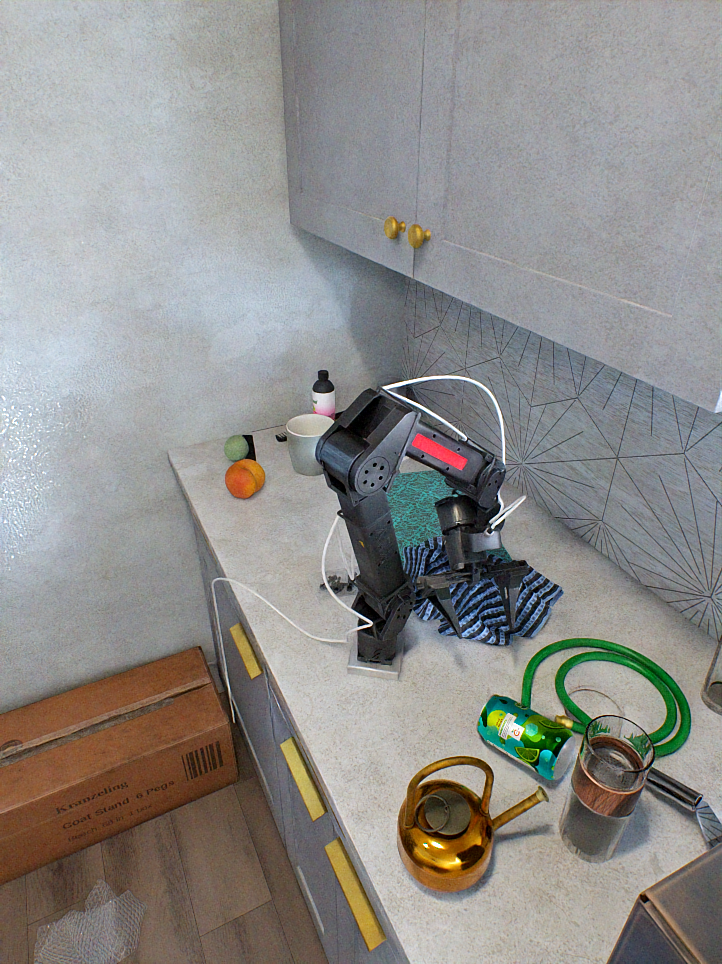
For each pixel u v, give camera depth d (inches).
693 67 21.00
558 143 26.92
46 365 53.39
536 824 30.27
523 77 27.83
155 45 46.30
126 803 63.84
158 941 57.26
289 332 61.92
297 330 62.20
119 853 63.88
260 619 42.02
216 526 51.03
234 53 48.75
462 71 31.34
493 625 40.48
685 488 39.86
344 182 45.48
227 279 56.76
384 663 37.73
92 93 45.98
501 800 31.30
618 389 42.89
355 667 37.66
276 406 65.22
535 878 28.19
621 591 44.46
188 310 56.52
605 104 24.38
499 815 28.46
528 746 31.23
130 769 61.72
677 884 15.63
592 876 28.27
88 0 43.44
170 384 59.03
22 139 45.44
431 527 50.83
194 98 48.98
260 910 59.45
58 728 64.40
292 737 42.91
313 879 50.73
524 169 29.07
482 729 33.05
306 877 53.79
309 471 57.27
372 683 37.48
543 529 50.76
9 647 64.66
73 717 65.54
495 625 40.47
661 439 40.65
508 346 52.38
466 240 34.21
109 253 51.48
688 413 38.40
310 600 43.61
